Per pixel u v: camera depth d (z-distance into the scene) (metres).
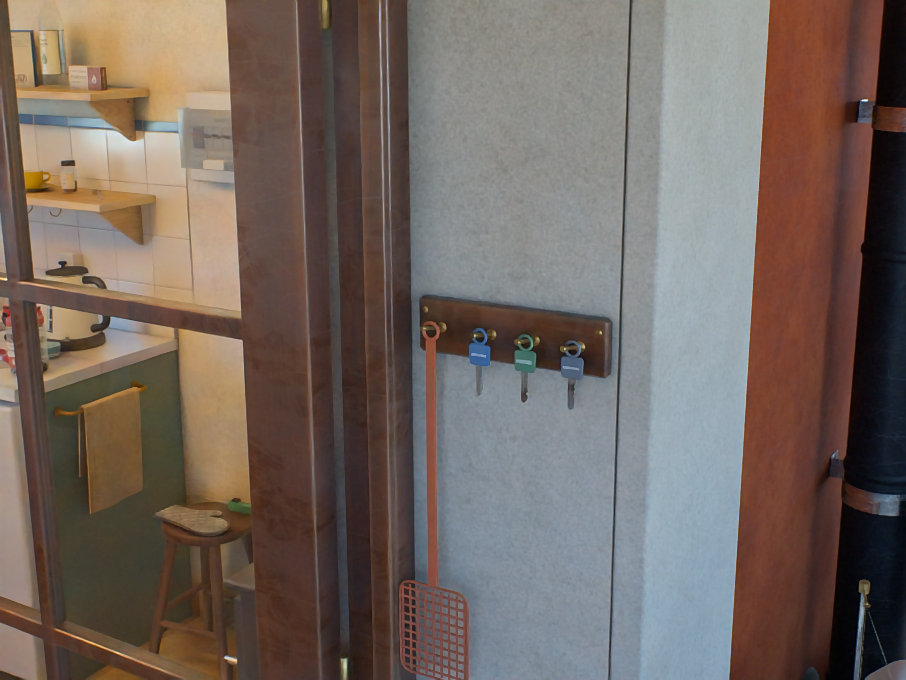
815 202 1.760
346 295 1.315
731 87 1.282
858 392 1.903
